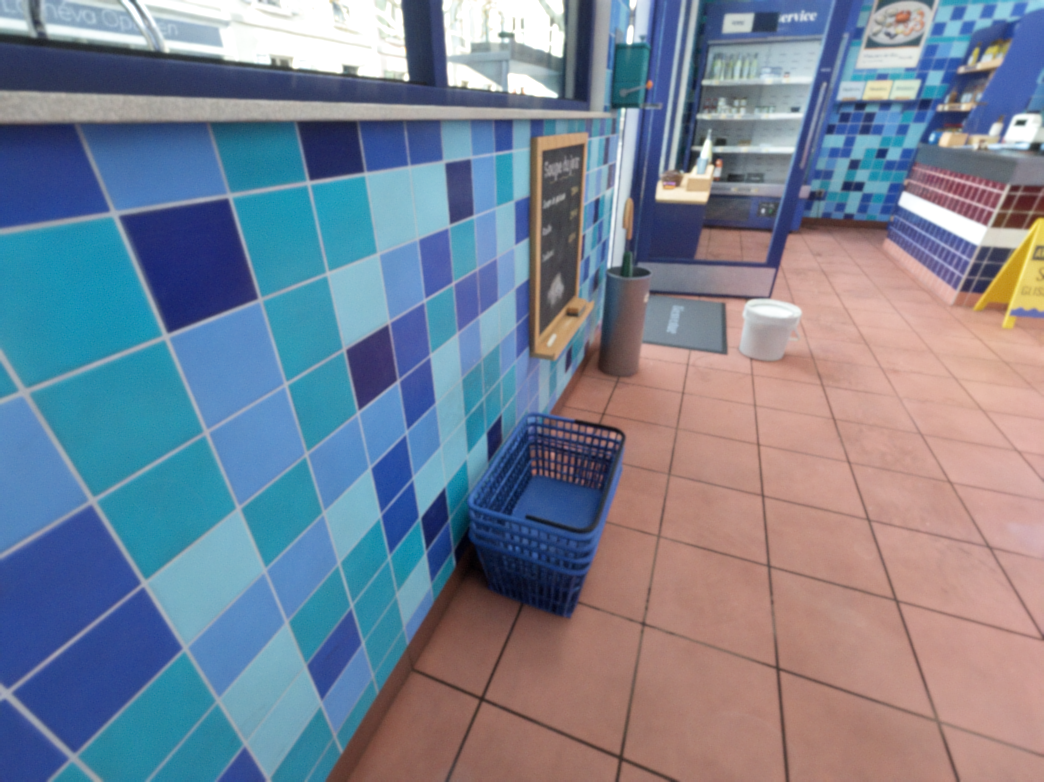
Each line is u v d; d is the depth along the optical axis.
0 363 0.329
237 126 0.458
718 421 1.918
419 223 0.775
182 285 0.436
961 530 1.407
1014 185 2.703
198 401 0.471
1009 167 2.720
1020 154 2.793
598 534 1.075
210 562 0.518
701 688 1.022
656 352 2.483
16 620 0.364
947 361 2.376
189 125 0.417
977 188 3.020
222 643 0.553
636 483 1.595
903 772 0.889
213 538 0.516
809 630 1.136
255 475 0.554
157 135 0.395
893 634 1.126
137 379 0.415
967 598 1.209
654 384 2.186
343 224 0.614
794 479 1.609
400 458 0.851
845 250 4.352
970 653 1.085
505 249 1.129
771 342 2.331
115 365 0.396
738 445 1.777
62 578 0.388
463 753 0.919
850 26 4.038
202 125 0.427
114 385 0.398
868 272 3.736
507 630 1.140
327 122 0.560
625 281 2.022
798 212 4.809
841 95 4.704
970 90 4.250
